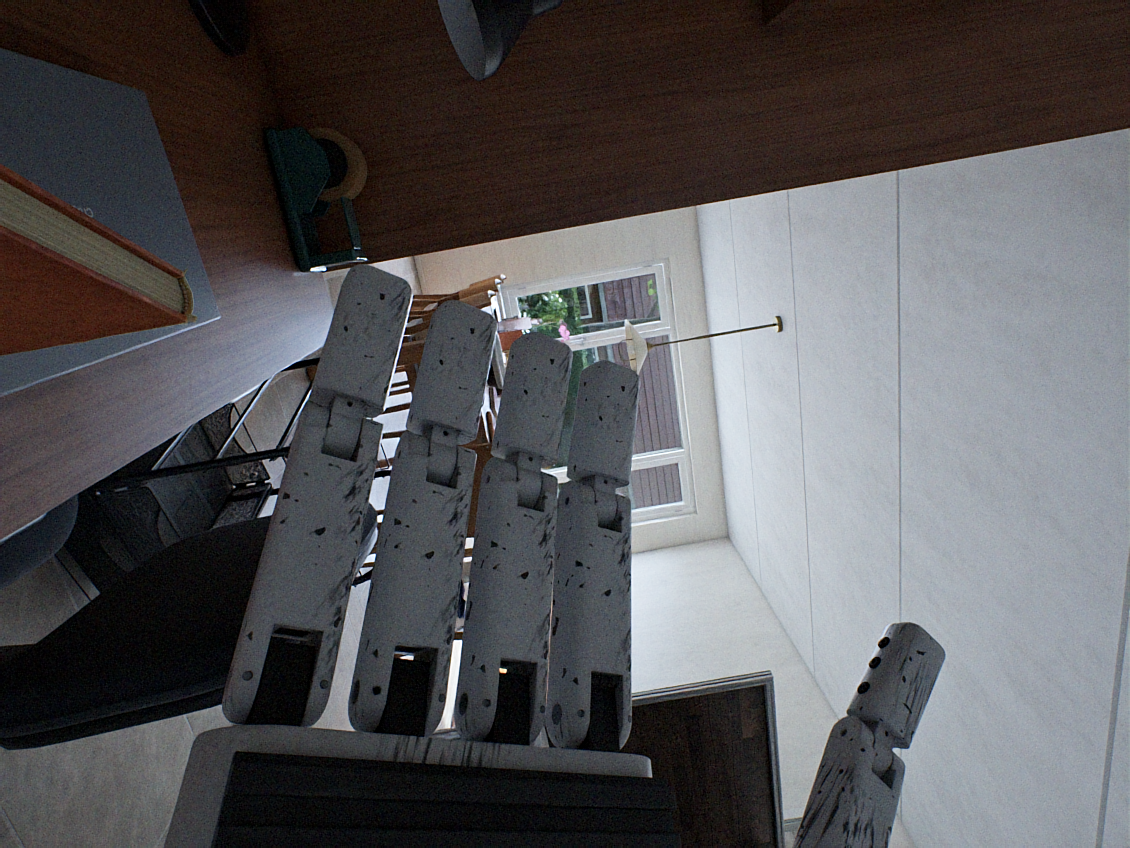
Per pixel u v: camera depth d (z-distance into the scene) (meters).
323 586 0.107
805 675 4.860
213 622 0.583
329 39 1.004
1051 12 1.025
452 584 0.119
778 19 0.984
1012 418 2.168
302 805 0.084
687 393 6.474
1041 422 2.038
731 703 2.367
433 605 0.116
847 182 3.020
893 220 2.686
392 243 1.101
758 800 2.523
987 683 2.579
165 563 0.777
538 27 1.009
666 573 6.509
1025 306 2.021
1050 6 1.022
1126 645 1.857
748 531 6.068
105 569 1.410
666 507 6.926
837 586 4.032
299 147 0.954
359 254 1.022
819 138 1.071
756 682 2.311
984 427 2.324
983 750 2.692
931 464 2.717
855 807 0.139
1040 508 2.108
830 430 3.729
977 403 2.341
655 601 6.090
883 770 0.150
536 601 0.127
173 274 0.277
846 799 0.140
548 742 2.396
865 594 3.624
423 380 0.134
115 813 1.457
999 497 2.307
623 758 0.115
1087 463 1.882
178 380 0.638
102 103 0.558
